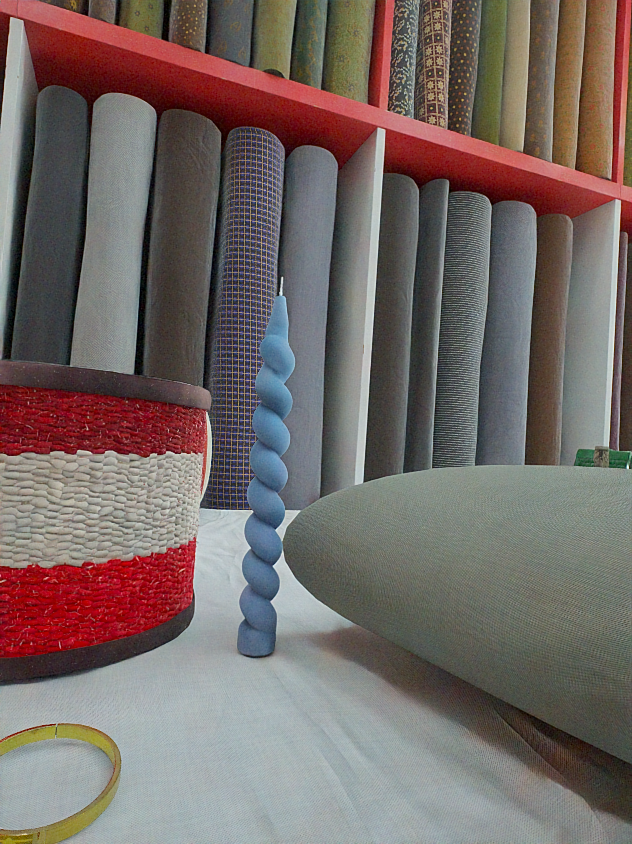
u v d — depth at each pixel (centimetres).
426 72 111.0
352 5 103.8
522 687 20.8
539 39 120.4
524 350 120.9
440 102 110.0
